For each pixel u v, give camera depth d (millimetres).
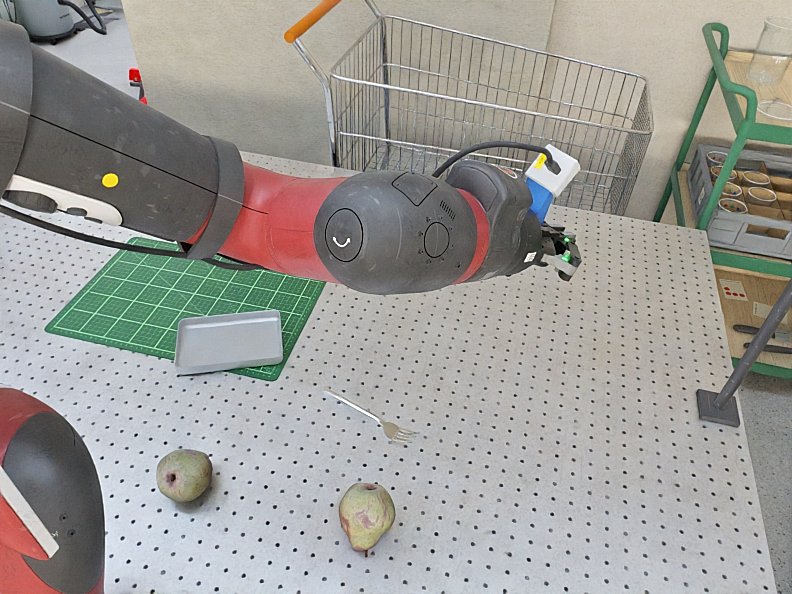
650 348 1105
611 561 808
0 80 329
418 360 1065
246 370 1032
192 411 969
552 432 960
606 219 1412
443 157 2209
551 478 899
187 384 1009
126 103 401
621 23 1838
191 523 829
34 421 496
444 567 795
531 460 921
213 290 1181
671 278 1258
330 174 1523
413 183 431
